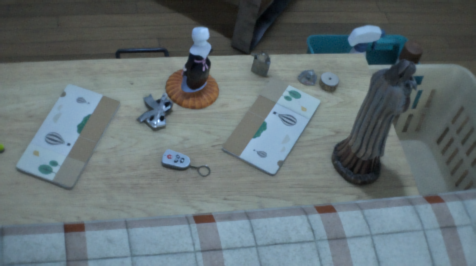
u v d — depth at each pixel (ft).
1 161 4.084
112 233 3.390
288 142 4.495
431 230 3.690
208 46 4.367
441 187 6.458
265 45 7.273
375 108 4.028
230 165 4.338
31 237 3.299
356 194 4.352
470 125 6.159
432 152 6.702
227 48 7.157
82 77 4.590
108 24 7.109
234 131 4.481
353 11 7.852
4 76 4.491
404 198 3.852
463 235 3.707
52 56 6.721
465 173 6.630
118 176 4.157
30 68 4.568
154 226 3.460
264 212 3.648
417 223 3.698
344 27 7.653
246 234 3.502
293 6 7.733
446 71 6.205
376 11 7.922
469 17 8.164
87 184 4.087
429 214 3.751
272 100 4.693
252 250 3.455
